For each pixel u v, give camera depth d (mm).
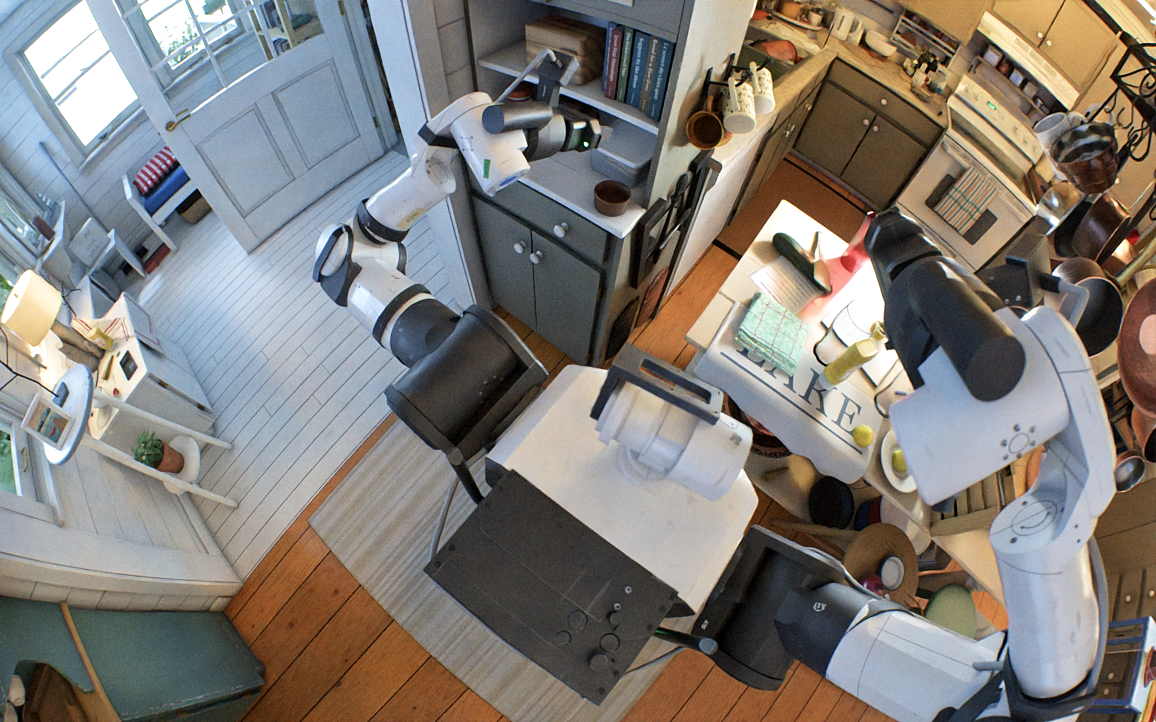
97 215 1694
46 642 374
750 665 329
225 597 1278
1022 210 1378
